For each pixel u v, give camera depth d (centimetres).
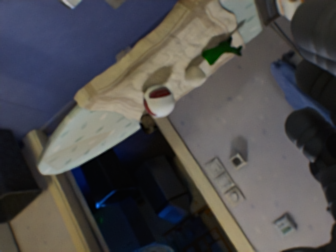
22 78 188.8
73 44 188.5
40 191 206.5
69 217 210.6
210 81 190.6
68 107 236.6
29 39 168.8
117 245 470.4
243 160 171.3
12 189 188.5
